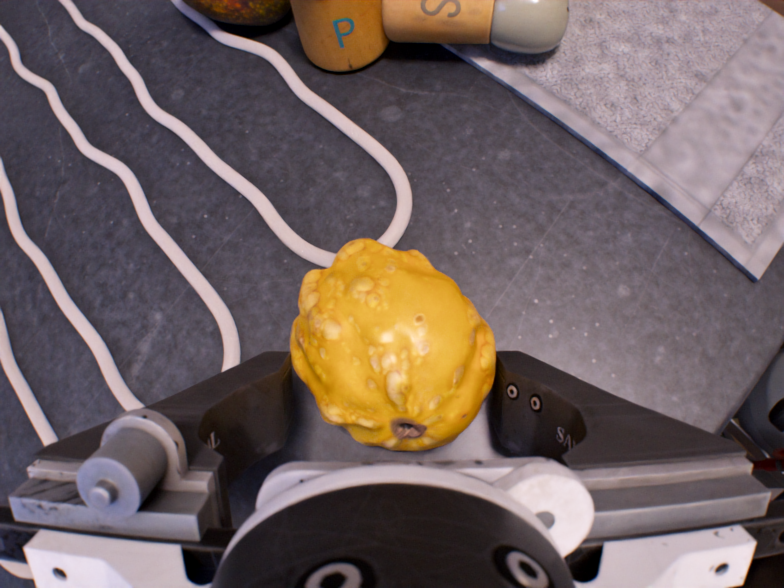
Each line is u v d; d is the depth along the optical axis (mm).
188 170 247
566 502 71
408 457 192
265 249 227
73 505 84
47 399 217
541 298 205
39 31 310
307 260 223
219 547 84
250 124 251
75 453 97
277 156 242
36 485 89
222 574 60
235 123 253
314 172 237
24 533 83
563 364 196
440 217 222
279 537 58
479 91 241
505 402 154
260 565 54
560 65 237
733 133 215
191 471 95
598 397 129
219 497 97
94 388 216
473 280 211
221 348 215
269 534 60
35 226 250
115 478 78
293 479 74
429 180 228
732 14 239
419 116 240
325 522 57
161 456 88
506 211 219
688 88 225
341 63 245
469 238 217
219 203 238
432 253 217
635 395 189
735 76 225
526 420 147
